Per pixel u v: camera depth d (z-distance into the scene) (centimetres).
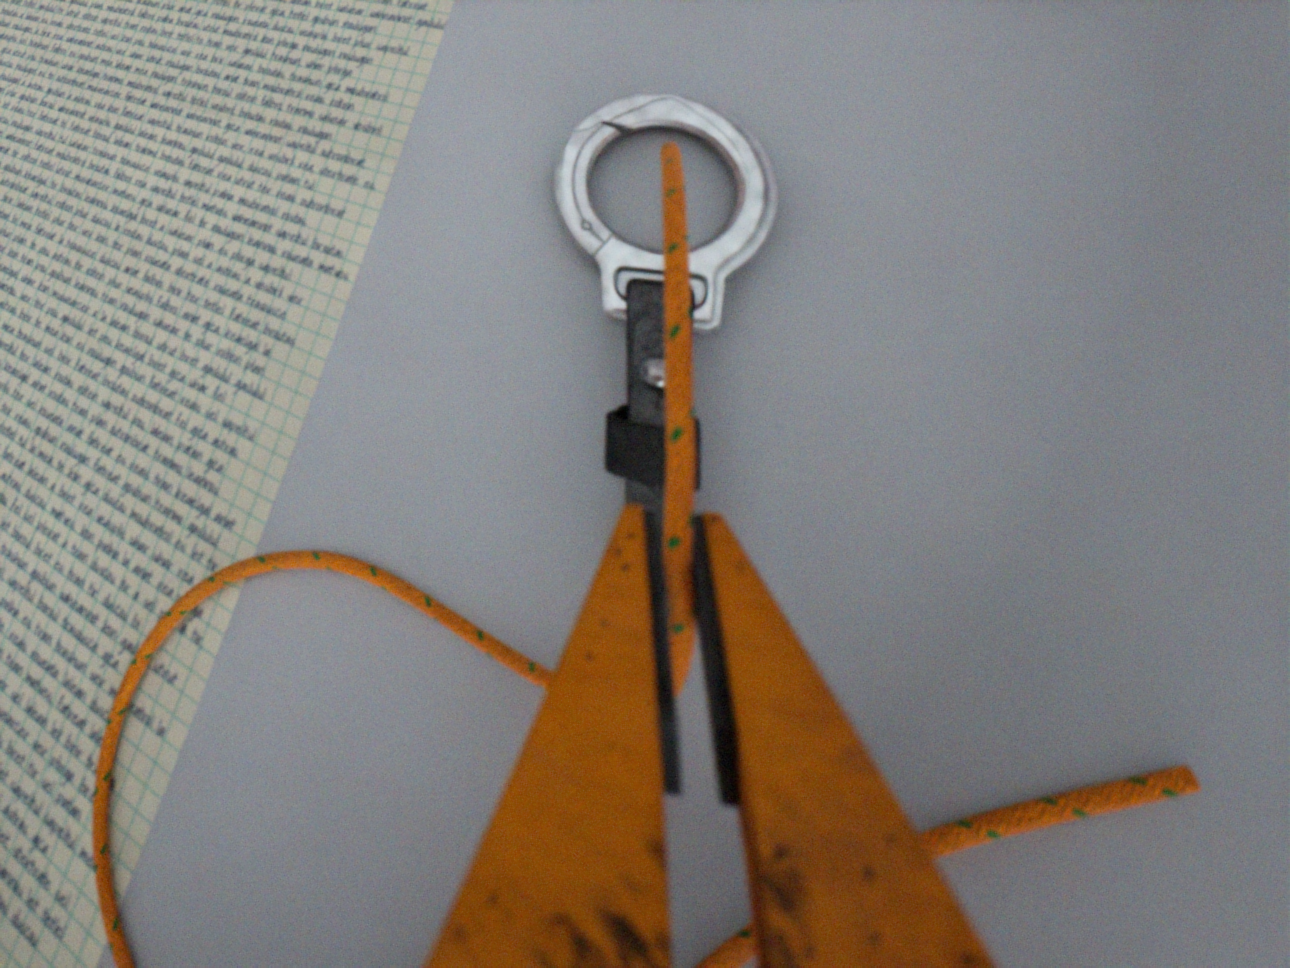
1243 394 13.1
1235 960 10.3
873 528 14.6
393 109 23.1
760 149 17.7
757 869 7.2
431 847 15.4
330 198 22.7
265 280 22.4
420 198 21.6
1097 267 14.8
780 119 18.5
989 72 17.0
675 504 10.8
